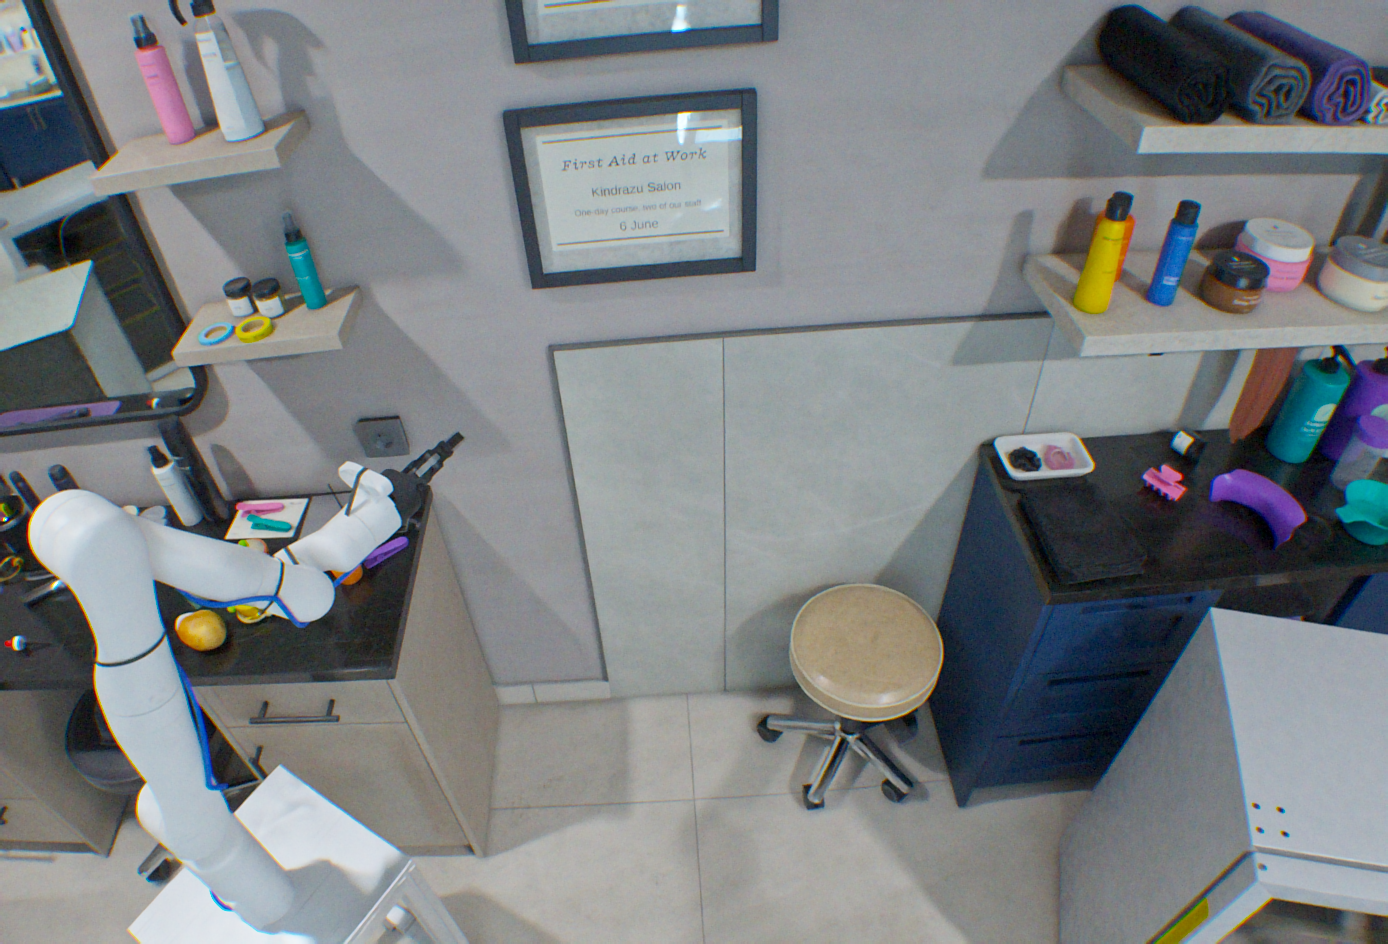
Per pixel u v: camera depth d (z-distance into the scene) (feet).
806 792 6.366
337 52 3.757
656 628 6.681
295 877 4.128
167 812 3.152
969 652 5.895
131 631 2.753
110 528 2.571
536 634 6.778
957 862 6.010
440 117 3.989
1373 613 4.772
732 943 5.779
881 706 5.379
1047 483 5.069
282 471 5.563
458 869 6.355
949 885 5.896
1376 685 3.620
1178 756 4.139
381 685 4.756
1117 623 4.758
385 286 4.629
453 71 3.837
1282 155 4.027
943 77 3.845
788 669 7.086
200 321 4.527
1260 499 4.596
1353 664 3.719
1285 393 5.086
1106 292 3.952
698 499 5.722
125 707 2.868
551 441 5.409
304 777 5.520
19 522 5.375
